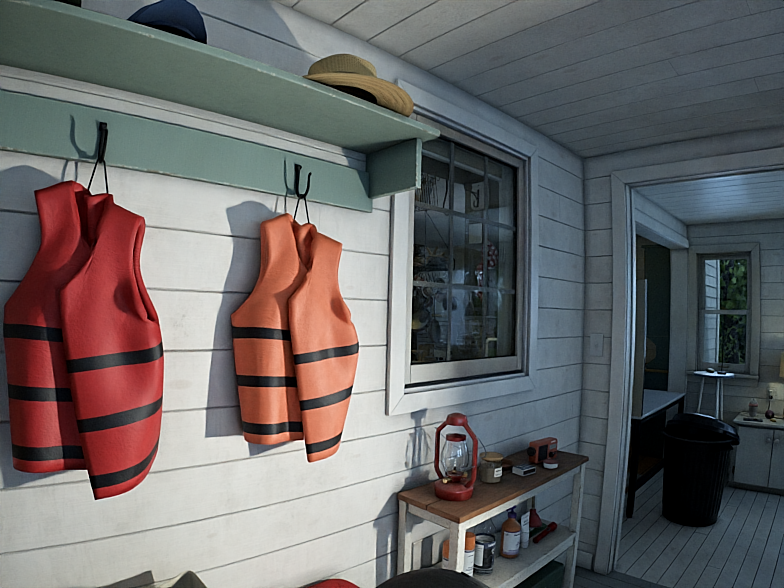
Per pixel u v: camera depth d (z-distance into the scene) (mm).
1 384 796
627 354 2285
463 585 208
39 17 644
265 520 1200
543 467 1762
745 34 1170
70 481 880
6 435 797
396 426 1526
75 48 758
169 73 893
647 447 4348
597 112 1874
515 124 2019
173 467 1039
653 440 4310
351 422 1402
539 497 2164
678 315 4046
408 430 1564
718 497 2696
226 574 1115
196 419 1083
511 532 1660
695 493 2706
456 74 1642
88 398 792
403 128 1218
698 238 3944
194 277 1085
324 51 1332
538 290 2126
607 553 2240
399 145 1331
